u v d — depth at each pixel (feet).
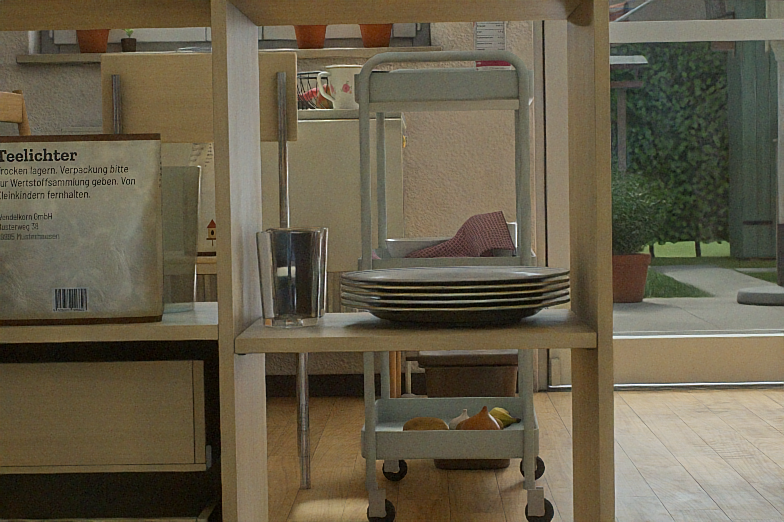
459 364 11.217
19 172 5.875
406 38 15.667
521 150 9.374
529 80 9.405
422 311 5.940
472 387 11.275
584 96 6.069
